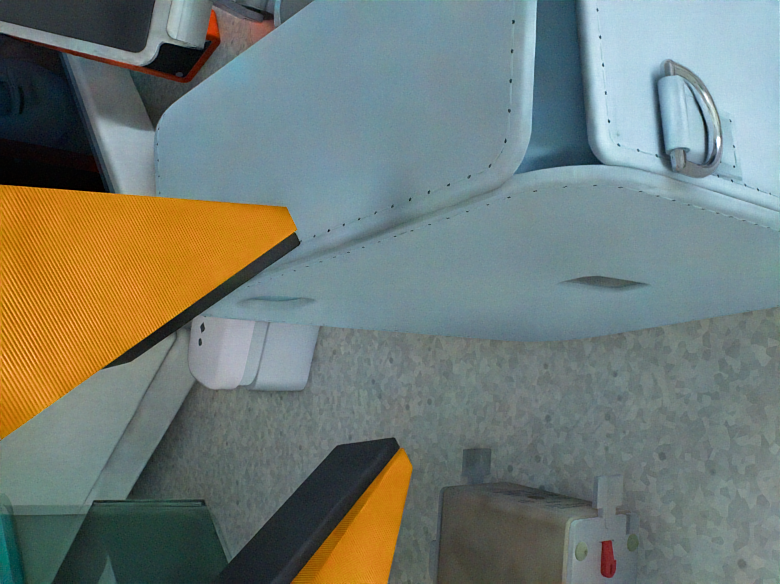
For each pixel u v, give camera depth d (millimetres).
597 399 254
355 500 111
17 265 76
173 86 498
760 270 168
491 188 110
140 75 536
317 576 99
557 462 262
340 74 136
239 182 157
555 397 265
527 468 271
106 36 297
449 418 299
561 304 195
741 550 216
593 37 110
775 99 140
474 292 176
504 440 279
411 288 169
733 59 133
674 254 150
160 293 89
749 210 127
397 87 125
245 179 155
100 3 296
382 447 118
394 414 322
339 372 350
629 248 144
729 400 223
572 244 139
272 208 109
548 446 265
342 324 209
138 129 471
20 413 73
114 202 87
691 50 124
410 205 120
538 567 226
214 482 416
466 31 115
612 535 230
